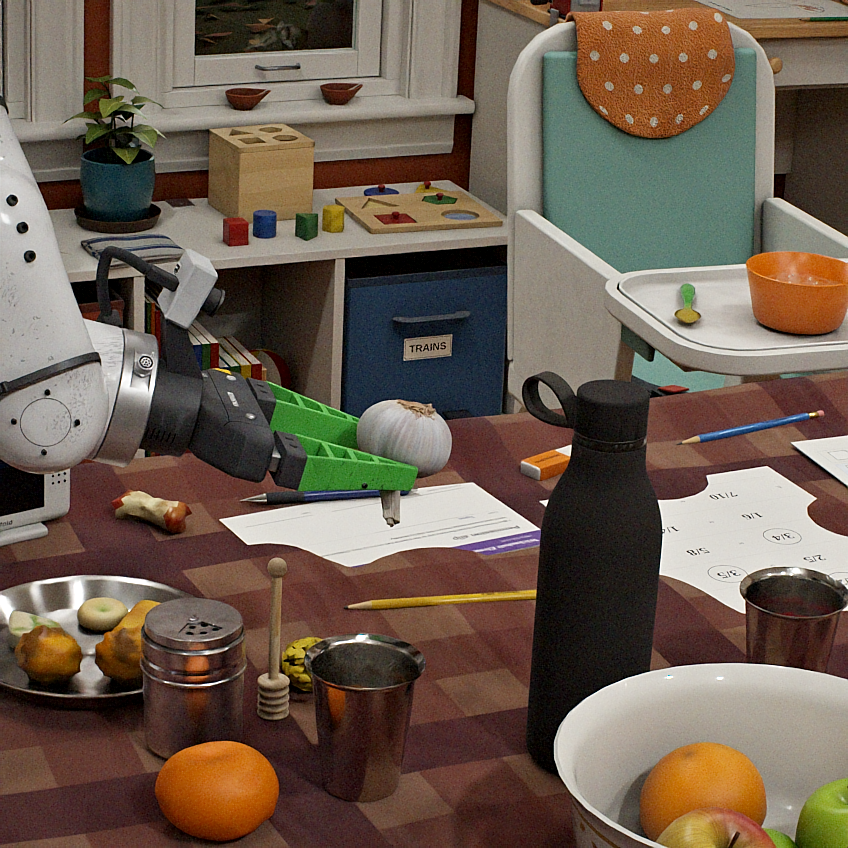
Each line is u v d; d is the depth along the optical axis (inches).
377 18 158.94
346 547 65.23
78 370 45.73
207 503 67.69
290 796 52.08
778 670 51.18
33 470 46.45
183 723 52.61
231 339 151.09
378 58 160.13
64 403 45.72
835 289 85.03
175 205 152.92
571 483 51.24
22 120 149.58
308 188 150.72
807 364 83.07
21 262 44.65
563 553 51.30
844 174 166.46
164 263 140.60
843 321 88.31
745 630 61.11
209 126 152.41
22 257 44.65
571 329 97.68
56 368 45.22
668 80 103.24
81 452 46.41
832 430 75.82
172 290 48.44
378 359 150.08
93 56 149.50
